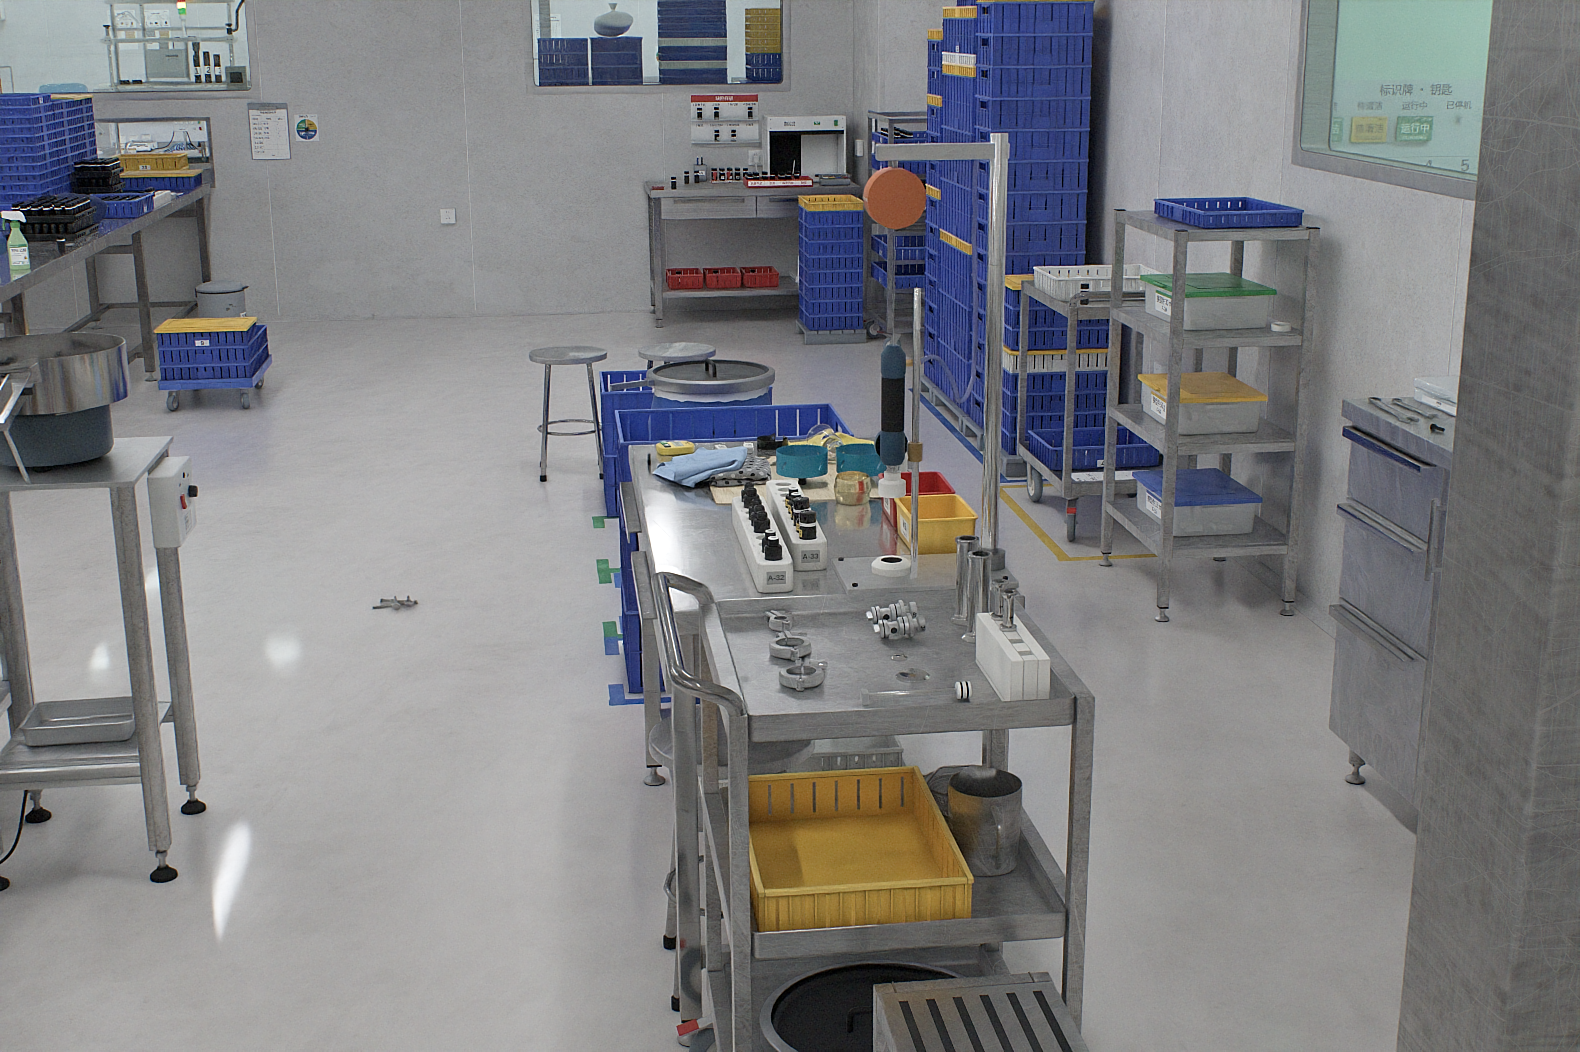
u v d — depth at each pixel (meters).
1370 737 4.022
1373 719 4.003
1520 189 0.621
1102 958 3.465
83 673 5.008
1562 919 0.647
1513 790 0.642
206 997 3.343
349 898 3.719
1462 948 0.684
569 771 4.341
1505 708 0.646
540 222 10.874
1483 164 0.645
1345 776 4.261
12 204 7.844
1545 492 0.614
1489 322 0.646
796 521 3.216
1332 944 3.509
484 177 10.764
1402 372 4.806
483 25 10.537
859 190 10.435
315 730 4.599
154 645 5.230
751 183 10.368
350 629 5.358
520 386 8.862
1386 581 3.912
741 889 2.466
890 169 2.923
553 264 10.950
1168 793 4.196
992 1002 2.391
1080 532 6.311
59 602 5.621
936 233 8.285
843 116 10.605
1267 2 5.600
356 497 6.832
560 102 10.706
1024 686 2.475
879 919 2.573
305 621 5.431
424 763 4.392
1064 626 5.345
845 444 4.078
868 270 10.049
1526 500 0.626
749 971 2.501
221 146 10.526
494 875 3.816
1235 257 5.708
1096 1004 3.304
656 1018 3.267
